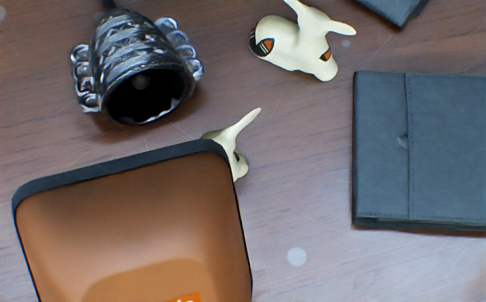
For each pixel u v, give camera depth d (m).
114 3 0.601
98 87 0.556
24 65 0.607
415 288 0.539
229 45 0.615
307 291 0.538
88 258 0.311
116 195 0.331
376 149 0.565
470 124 0.572
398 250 0.550
